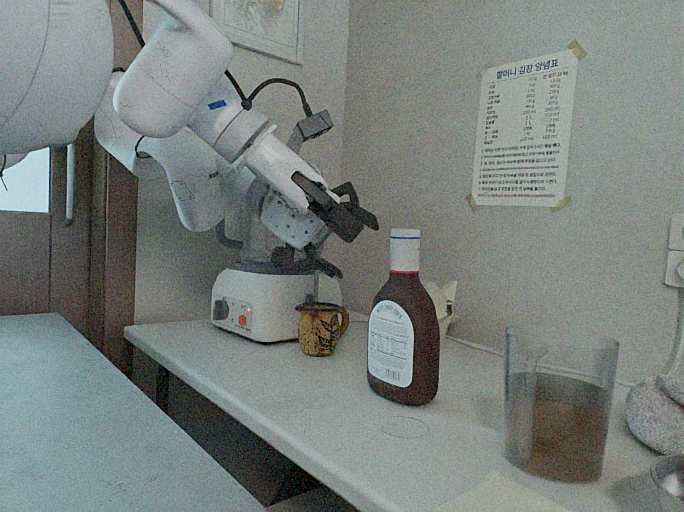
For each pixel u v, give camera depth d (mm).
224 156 591
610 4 851
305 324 850
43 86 162
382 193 1290
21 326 814
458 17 1102
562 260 913
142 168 807
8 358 637
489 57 1039
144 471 374
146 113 488
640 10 815
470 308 1072
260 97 1236
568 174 906
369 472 464
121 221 1032
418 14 1195
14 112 161
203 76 489
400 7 1243
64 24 159
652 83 800
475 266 1063
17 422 448
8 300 1016
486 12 1045
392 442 532
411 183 1210
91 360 647
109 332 1034
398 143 1245
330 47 1366
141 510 324
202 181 708
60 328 815
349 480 453
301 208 580
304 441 522
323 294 992
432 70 1160
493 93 1028
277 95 1267
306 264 698
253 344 924
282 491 1084
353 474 459
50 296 1065
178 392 1157
